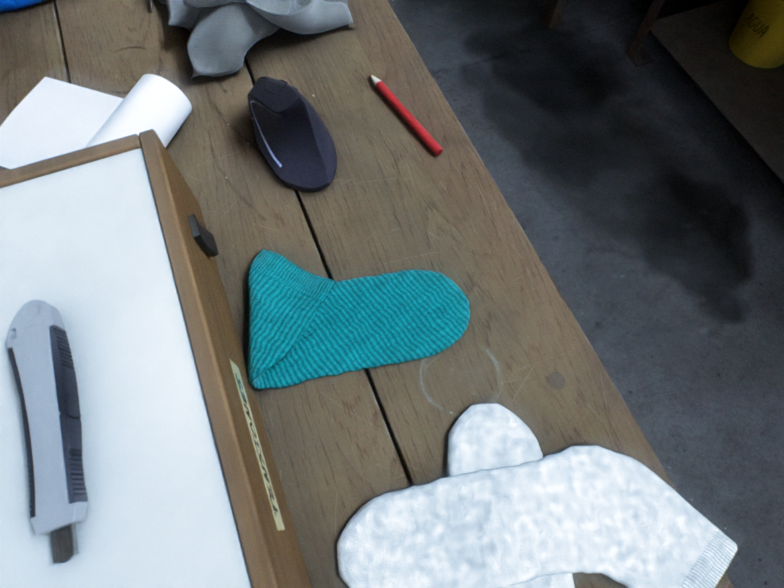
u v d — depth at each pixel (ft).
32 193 1.086
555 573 1.033
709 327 4.317
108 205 1.074
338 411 1.198
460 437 1.151
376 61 1.673
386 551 1.054
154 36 1.716
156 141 1.136
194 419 0.891
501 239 1.395
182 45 1.699
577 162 5.034
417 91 1.620
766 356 4.214
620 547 1.059
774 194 4.891
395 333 1.264
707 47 5.160
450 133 1.549
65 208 1.070
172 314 0.972
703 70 5.025
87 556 0.801
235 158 1.504
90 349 0.942
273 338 1.208
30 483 0.805
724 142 5.153
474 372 1.240
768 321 4.344
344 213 1.427
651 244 4.651
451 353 1.259
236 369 1.078
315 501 1.116
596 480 1.113
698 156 5.076
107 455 0.865
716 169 5.010
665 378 4.131
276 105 1.320
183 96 1.459
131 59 1.670
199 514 0.828
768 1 4.546
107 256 1.024
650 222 4.749
